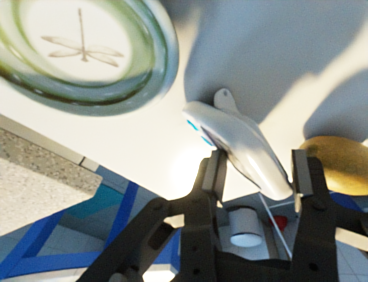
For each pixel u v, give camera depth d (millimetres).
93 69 139
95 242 2353
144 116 173
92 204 1888
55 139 196
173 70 121
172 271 490
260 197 1703
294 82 147
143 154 204
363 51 132
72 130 187
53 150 240
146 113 170
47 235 658
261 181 124
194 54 137
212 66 142
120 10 114
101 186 1688
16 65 135
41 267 557
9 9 119
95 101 149
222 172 147
